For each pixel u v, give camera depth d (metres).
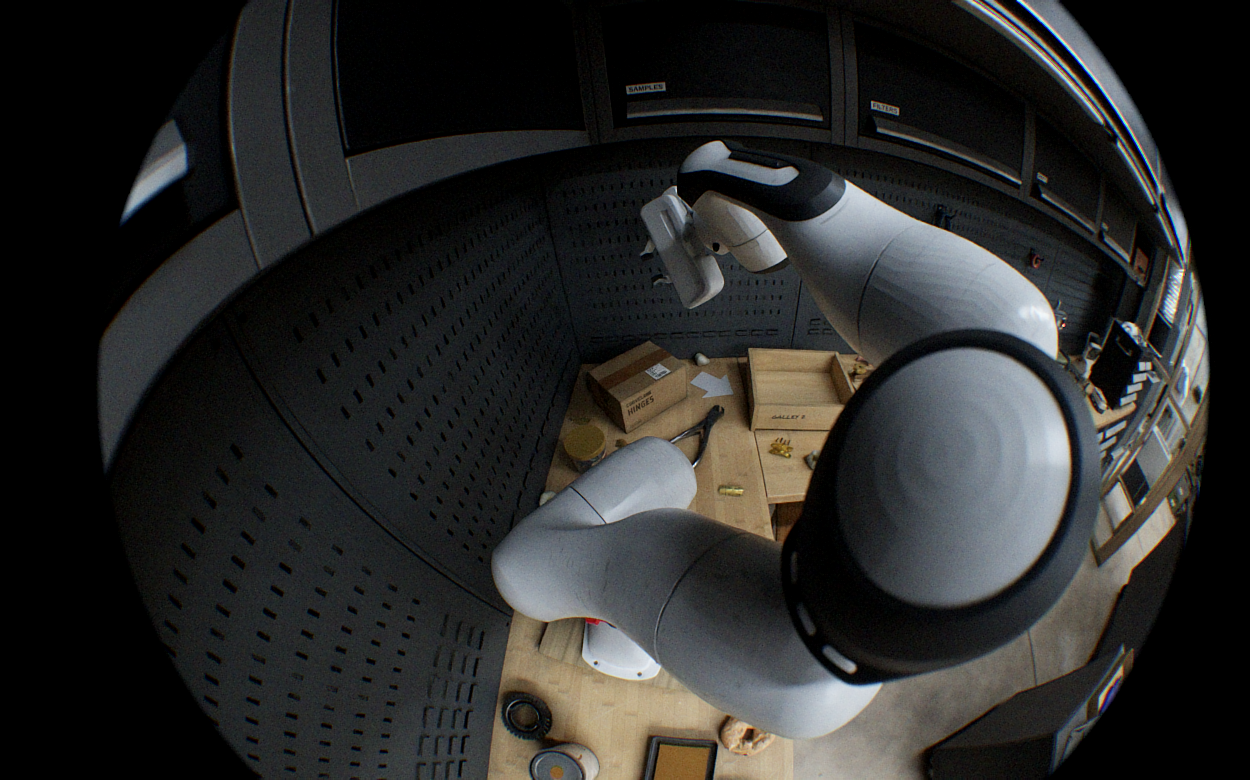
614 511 0.309
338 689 0.139
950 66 0.318
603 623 0.451
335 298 0.245
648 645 0.163
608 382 0.901
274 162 0.054
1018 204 0.605
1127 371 0.440
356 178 0.105
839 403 0.900
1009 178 0.427
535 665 0.475
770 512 1.665
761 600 0.131
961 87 0.344
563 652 0.485
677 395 0.975
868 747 0.640
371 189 0.118
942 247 0.130
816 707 0.086
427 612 0.330
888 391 0.082
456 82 0.161
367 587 0.245
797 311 1.007
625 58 0.452
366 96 0.091
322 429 0.229
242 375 0.135
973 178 0.487
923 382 0.071
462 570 0.433
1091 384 0.736
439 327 0.437
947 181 0.652
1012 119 0.329
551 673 0.464
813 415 0.816
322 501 0.215
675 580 0.168
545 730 0.358
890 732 0.658
